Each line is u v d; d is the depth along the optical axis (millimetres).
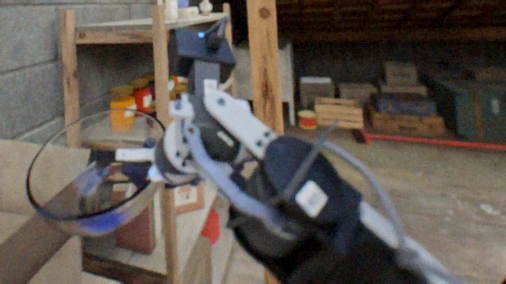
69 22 1054
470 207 1911
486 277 1398
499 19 4220
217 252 1512
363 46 4623
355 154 2627
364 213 212
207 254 1313
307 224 202
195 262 1226
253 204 206
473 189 2086
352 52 4673
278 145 238
